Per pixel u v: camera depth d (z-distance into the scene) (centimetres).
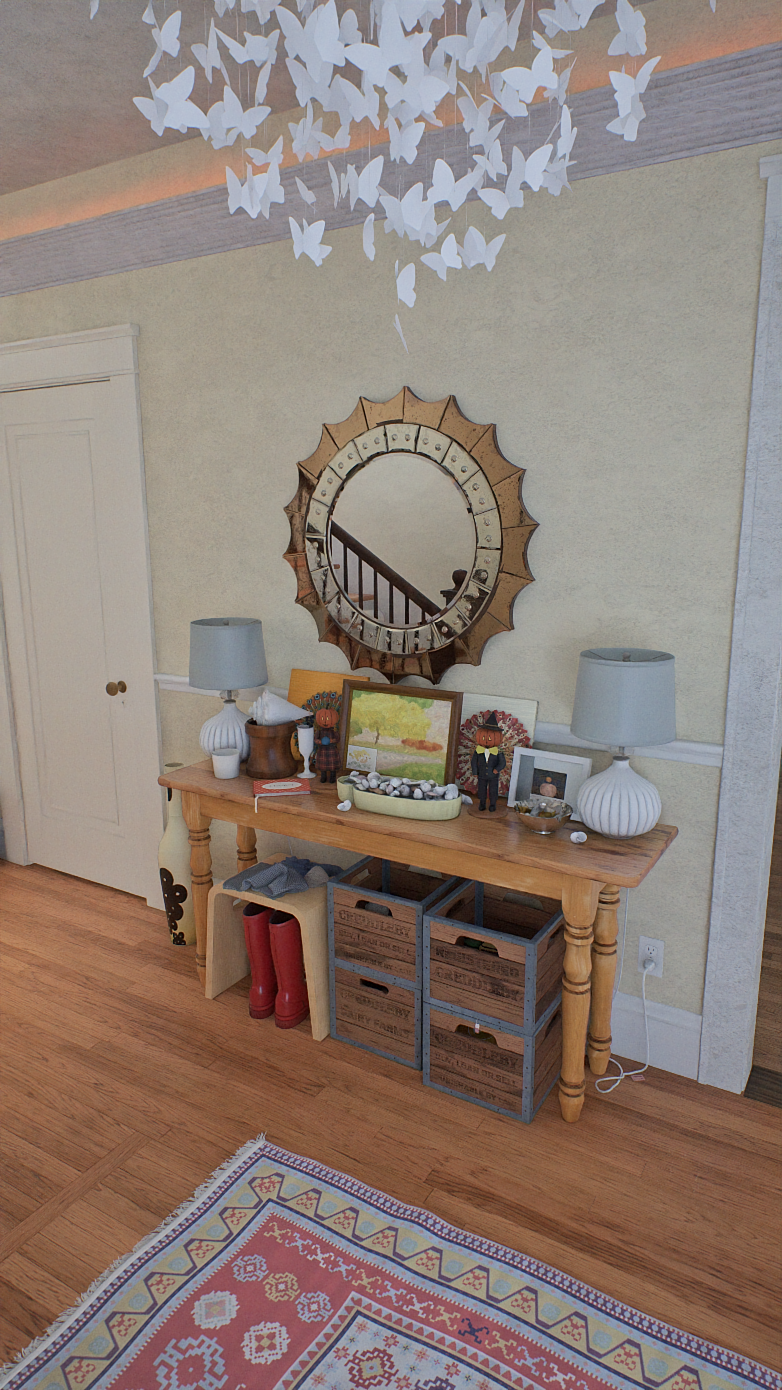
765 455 205.7
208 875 283.8
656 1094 238.4
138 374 305.7
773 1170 210.9
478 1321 170.9
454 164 225.4
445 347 244.4
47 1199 203.0
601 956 237.4
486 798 237.3
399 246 245.9
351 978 256.2
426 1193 204.3
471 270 236.4
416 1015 245.7
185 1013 277.8
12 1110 233.3
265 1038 264.4
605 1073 247.3
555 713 247.6
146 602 321.5
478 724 255.1
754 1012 240.8
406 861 238.2
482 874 226.3
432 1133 223.9
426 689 253.3
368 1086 242.2
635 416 221.2
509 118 210.2
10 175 305.0
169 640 322.0
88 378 315.4
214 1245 188.9
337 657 283.6
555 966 232.9
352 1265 183.6
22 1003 283.9
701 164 203.1
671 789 234.2
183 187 280.9
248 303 276.1
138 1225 195.6
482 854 214.3
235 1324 170.6
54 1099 237.5
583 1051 223.1
